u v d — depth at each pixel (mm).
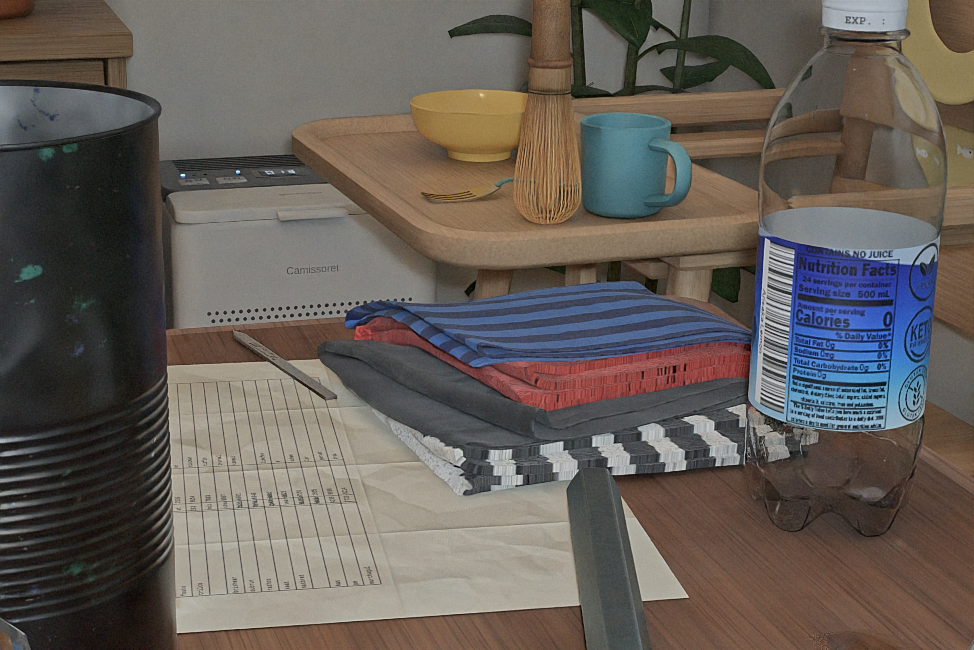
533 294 956
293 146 1443
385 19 2082
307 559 686
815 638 631
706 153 1562
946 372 1740
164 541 510
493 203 1260
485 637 628
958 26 1483
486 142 1367
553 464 753
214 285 1798
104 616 488
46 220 449
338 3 2061
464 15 2109
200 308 1801
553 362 807
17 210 444
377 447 801
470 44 2122
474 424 779
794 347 694
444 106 1447
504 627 636
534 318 858
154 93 2027
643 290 983
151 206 482
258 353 922
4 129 532
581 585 641
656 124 1241
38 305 453
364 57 2088
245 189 1873
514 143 1378
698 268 1211
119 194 465
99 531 481
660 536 714
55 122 530
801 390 696
